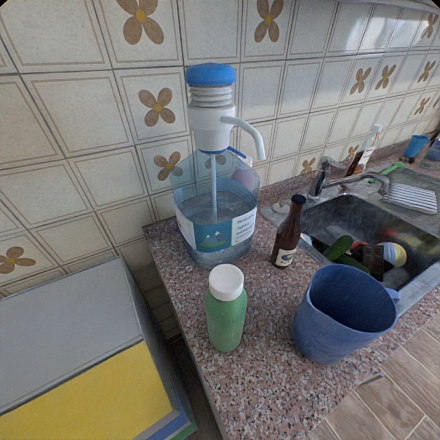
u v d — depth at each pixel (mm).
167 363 725
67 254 590
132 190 572
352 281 384
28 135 403
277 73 575
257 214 772
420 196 817
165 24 404
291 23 516
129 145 500
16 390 396
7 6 303
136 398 451
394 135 1101
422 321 471
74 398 411
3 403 381
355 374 397
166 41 420
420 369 1148
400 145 1161
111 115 447
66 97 397
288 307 499
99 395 427
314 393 376
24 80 360
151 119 490
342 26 588
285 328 463
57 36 349
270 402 367
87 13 350
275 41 522
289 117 687
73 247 586
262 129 663
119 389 440
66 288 559
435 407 1026
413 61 823
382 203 820
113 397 436
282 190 874
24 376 412
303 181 909
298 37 545
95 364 434
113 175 523
